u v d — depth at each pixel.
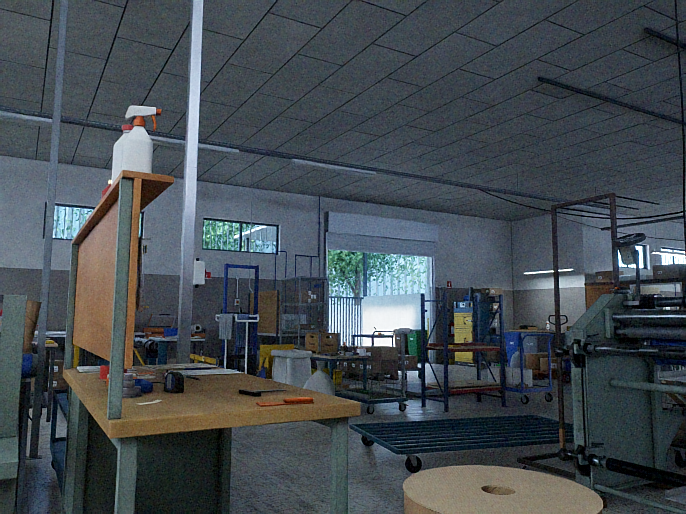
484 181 11.918
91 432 2.301
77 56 6.371
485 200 13.807
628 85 7.031
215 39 5.956
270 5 5.297
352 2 5.241
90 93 7.417
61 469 3.521
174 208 11.746
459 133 8.881
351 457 4.693
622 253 3.876
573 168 10.866
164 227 11.607
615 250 4.215
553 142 9.292
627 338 3.788
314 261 13.254
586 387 3.781
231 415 1.478
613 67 6.542
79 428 2.244
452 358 15.029
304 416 1.581
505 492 1.345
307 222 13.261
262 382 2.175
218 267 12.091
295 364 6.772
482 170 11.049
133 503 1.360
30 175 10.486
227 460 2.523
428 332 14.912
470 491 1.303
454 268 15.364
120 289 1.401
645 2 5.210
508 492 1.339
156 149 9.859
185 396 1.771
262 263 12.600
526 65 6.503
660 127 8.572
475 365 13.857
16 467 1.360
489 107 7.809
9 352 1.644
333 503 1.640
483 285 15.831
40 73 6.826
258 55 6.307
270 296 9.595
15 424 1.635
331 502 1.651
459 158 10.250
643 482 3.740
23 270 10.282
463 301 15.411
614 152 9.812
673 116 8.086
